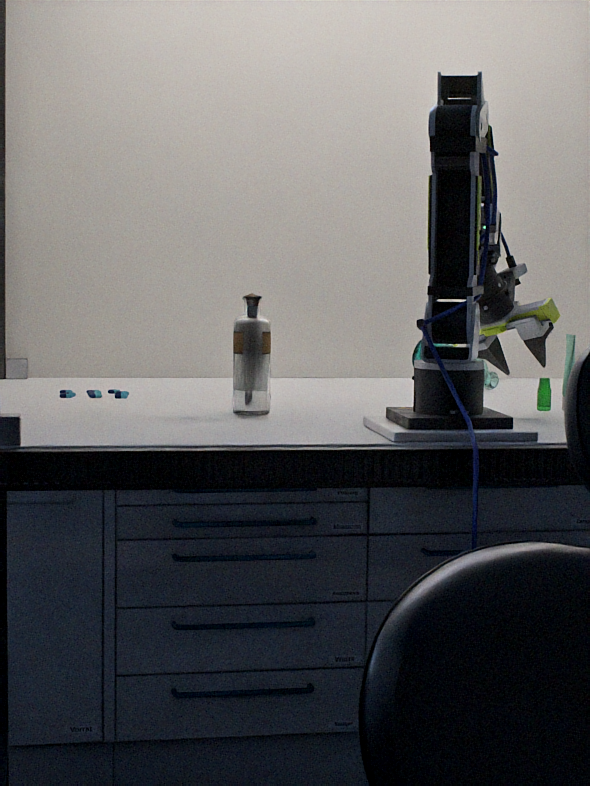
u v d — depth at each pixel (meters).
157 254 2.934
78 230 2.907
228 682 3.133
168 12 2.896
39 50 2.865
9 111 2.867
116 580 3.073
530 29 3.007
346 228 2.986
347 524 3.148
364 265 2.998
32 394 2.595
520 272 2.420
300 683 3.161
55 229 2.900
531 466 2.015
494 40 2.998
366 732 1.186
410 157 2.993
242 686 3.139
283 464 1.966
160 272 2.938
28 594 3.042
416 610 1.222
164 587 3.091
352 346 3.009
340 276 2.993
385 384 2.882
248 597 3.124
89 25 2.875
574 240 3.059
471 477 2.003
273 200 2.959
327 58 2.950
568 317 3.072
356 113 2.969
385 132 2.981
